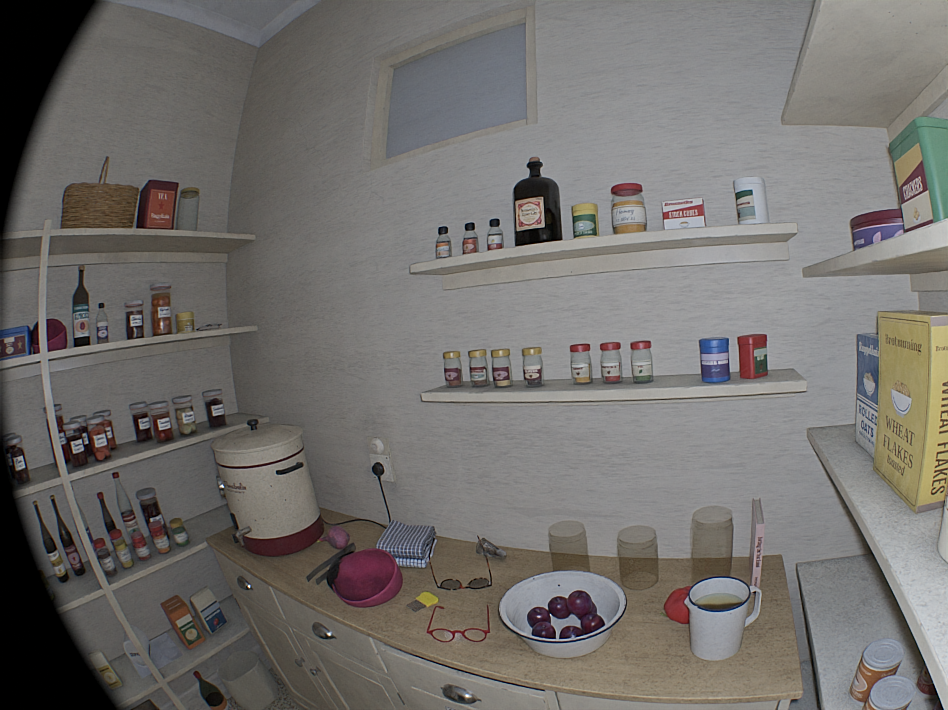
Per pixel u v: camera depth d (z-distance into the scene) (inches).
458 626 31.29
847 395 37.15
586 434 43.12
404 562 40.10
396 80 48.16
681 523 41.76
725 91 37.11
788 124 35.77
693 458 40.96
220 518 45.76
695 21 36.82
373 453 49.41
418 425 47.70
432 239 45.24
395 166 45.79
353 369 49.47
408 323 46.80
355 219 47.71
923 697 16.14
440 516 48.35
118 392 32.64
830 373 37.40
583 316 42.16
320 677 34.20
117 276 32.64
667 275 40.08
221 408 47.08
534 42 42.37
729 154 37.74
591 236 36.70
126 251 33.48
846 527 37.91
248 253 54.11
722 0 35.83
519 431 44.73
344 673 32.47
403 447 48.58
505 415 44.93
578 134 40.71
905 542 16.64
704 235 32.95
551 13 40.03
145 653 17.65
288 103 50.38
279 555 37.46
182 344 46.30
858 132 34.50
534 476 44.84
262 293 53.52
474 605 34.72
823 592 32.96
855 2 15.78
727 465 40.28
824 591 33.07
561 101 40.77
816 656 24.88
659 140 39.05
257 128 52.70
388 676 29.91
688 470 41.16
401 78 47.96
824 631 27.55
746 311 38.76
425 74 47.07
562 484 44.20
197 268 49.84
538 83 41.12
